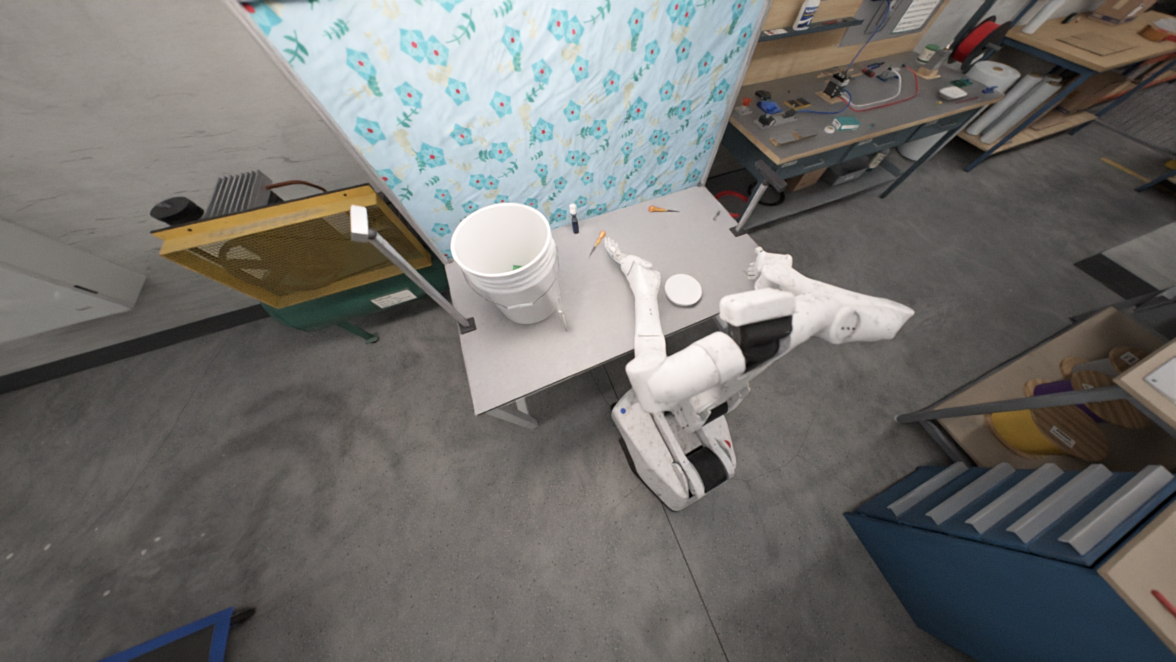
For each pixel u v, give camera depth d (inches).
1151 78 109.80
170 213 39.13
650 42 34.40
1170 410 35.18
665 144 47.82
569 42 31.18
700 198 58.15
